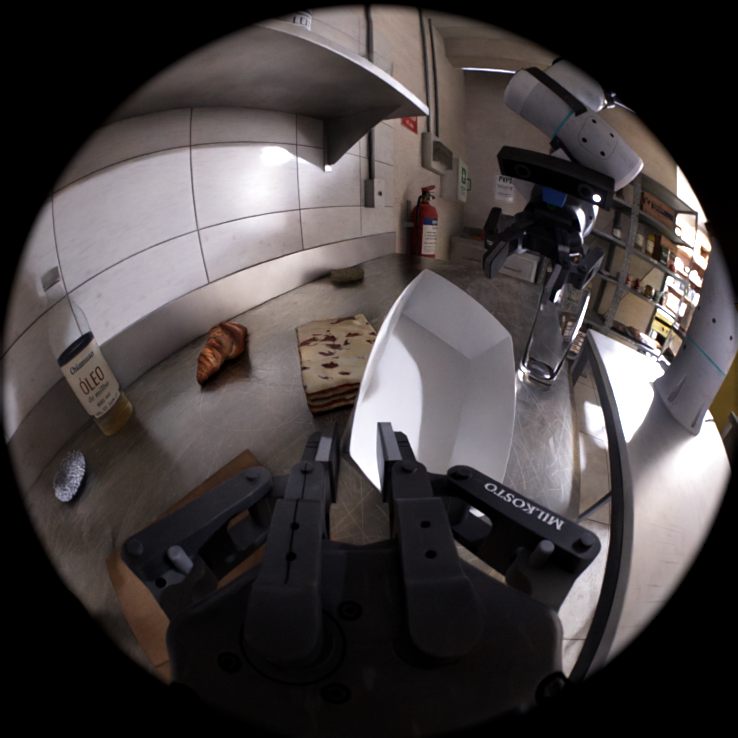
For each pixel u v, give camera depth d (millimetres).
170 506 164
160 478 186
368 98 304
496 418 163
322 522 56
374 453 151
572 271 151
